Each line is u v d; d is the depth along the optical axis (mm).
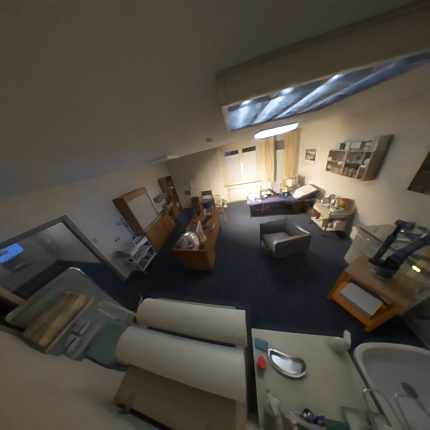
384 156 1633
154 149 1263
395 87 749
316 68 249
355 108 1489
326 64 242
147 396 380
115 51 171
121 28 143
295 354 807
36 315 845
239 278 2292
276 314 1653
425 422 522
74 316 798
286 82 272
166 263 3085
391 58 217
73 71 181
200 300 2083
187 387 384
